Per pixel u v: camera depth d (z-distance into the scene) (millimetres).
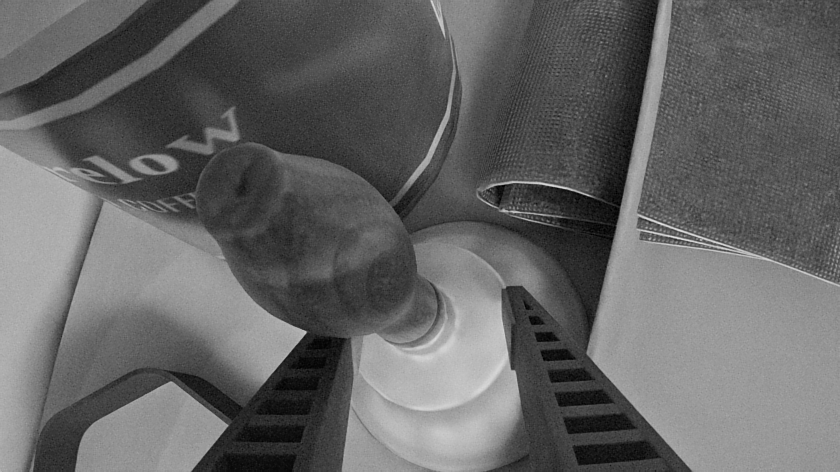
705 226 211
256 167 87
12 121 123
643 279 223
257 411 118
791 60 218
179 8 115
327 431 117
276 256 91
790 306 212
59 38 102
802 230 204
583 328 225
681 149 218
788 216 206
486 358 180
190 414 251
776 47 219
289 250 91
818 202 205
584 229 227
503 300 171
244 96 145
